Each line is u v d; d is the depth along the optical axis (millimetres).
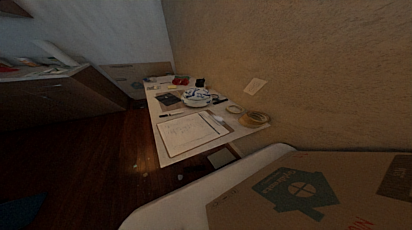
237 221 155
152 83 824
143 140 1007
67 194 647
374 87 179
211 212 199
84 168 780
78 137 1028
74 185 688
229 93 582
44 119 1012
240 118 424
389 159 158
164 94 650
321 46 210
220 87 638
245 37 343
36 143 962
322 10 189
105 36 903
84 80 852
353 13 165
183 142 341
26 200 562
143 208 229
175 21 756
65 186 683
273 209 151
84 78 865
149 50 1139
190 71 989
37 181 705
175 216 218
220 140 354
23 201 552
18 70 755
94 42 916
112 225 541
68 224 542
